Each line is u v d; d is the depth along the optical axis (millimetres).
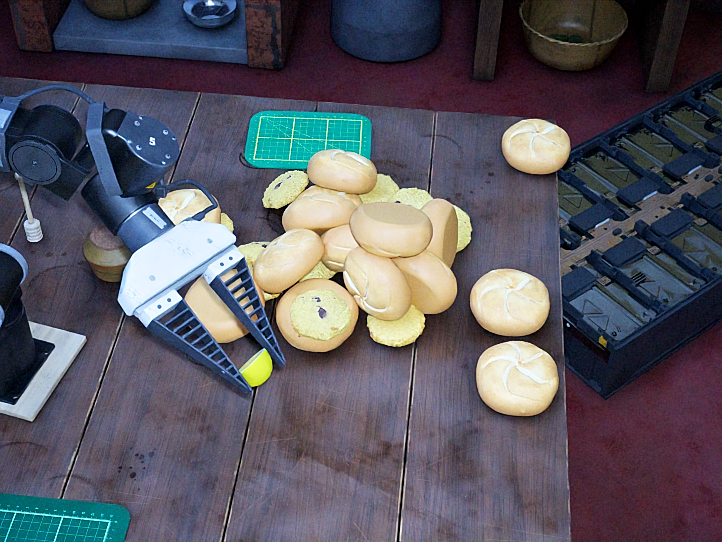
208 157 1606
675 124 2787
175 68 3153
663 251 2458
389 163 1604
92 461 1226
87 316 1380
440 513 1188
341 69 3166
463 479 1219
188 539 1160
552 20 3318
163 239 1079
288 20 3176
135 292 1045
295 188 1494
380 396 1299
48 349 1323
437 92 3097
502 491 1210
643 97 3100
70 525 1165
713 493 2172
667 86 3095
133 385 1304
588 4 3283
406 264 1328
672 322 2323
